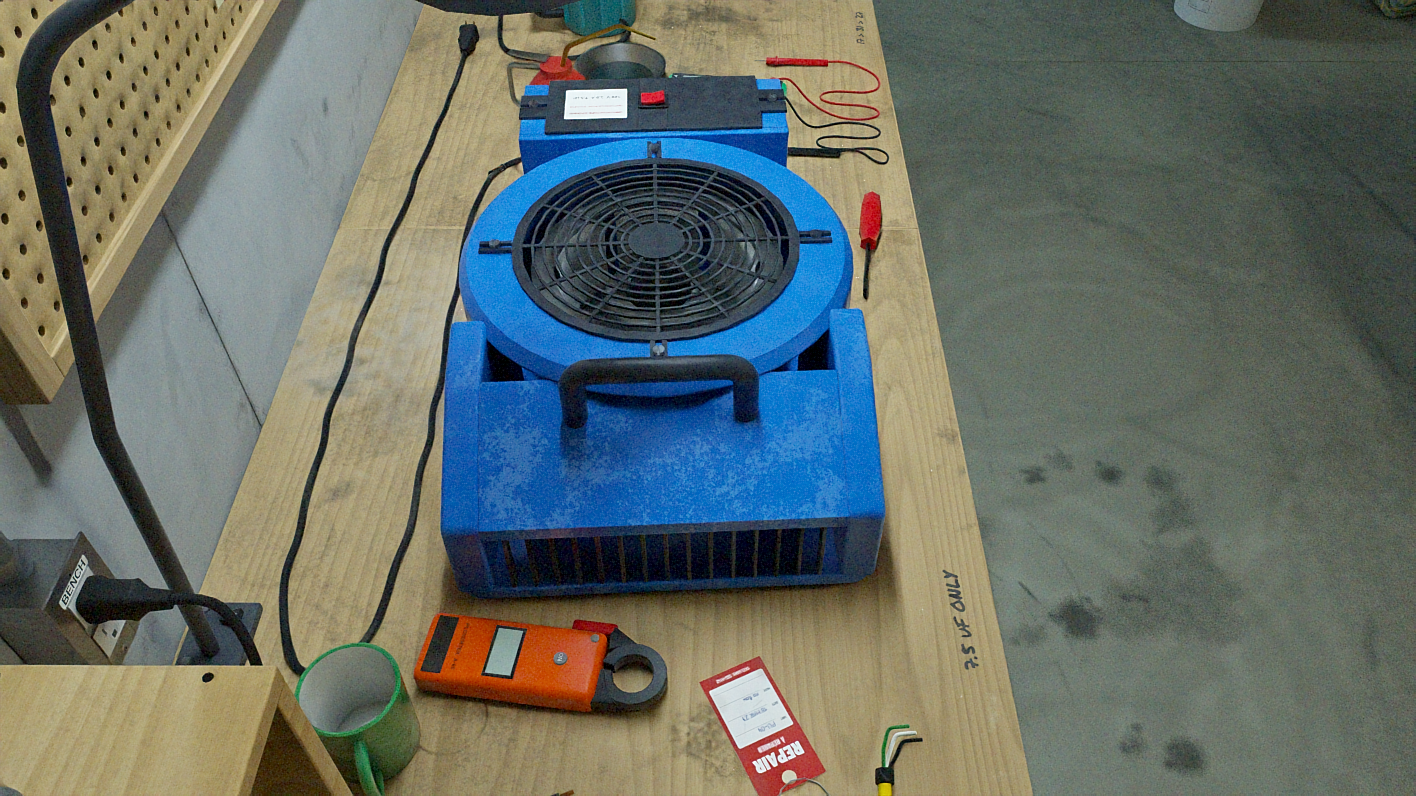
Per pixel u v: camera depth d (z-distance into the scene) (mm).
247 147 1130
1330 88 3310
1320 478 2269
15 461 757
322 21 1345
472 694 935
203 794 610
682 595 1017
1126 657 1983
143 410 926
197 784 614
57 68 763
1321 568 2116
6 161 709
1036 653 1988
